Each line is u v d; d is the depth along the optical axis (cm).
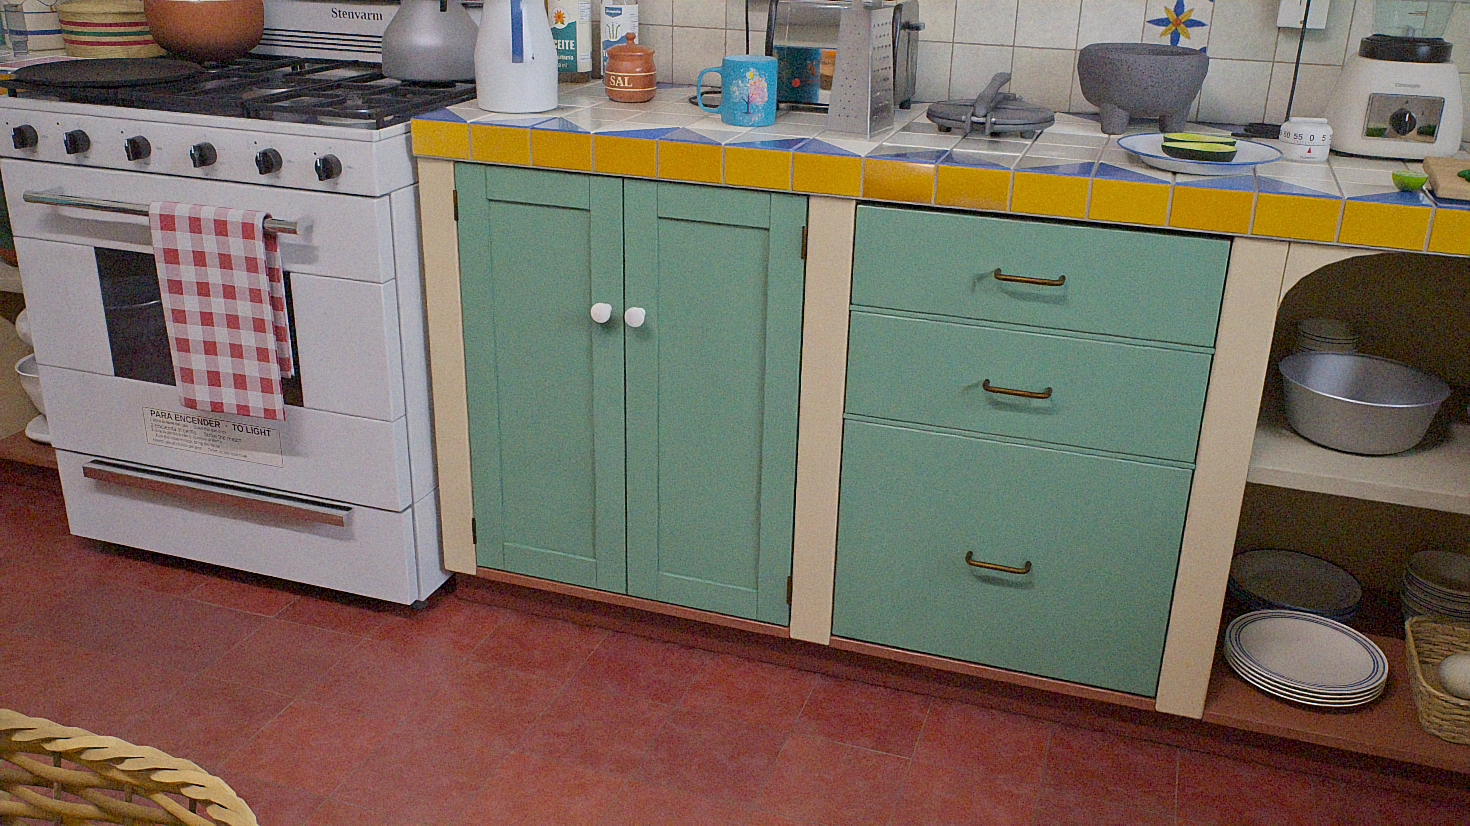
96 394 238.9
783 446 208.0
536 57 210.2
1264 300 176.8
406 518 227.7
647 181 199.9
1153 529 193.0
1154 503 191.6
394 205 210.1
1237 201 172.5
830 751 205.2
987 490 199.4
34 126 222.7
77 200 217.1
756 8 238.4
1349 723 198.2
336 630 234.6
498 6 208.0
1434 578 226.1
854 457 204.7
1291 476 186.8
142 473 239.9
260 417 218.7
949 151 192.4
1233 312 178.7
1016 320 188.8
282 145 207.9
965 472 199.5
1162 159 179.5
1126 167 183.1
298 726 207.9
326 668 223.3
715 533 218.6
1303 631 215.9
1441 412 208.9
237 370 217.1
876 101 199.6
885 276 192.9
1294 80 200.8
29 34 269.8
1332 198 168.9
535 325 215.9
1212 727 205.1
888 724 212.1
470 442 227.5
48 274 232.6
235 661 224.6
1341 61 210.9
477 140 205.5
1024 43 225.6
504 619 239.3
